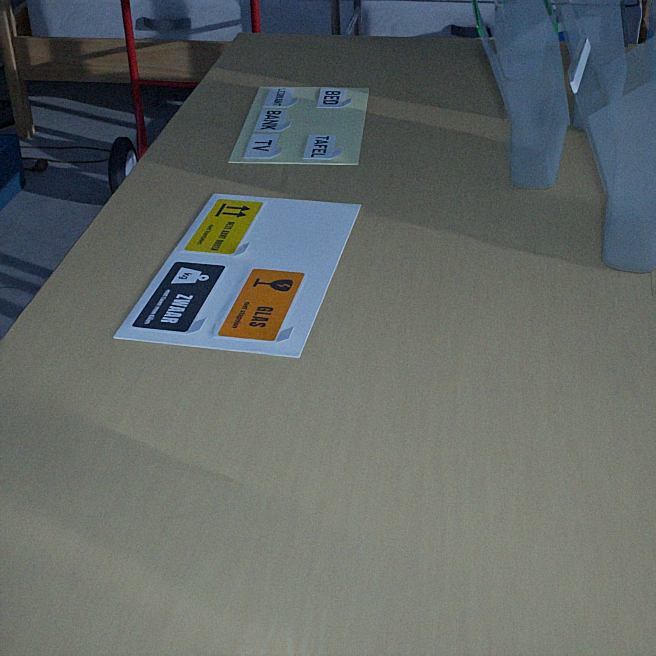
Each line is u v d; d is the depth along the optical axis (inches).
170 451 23.09
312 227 32.36
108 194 115.00
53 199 114.19
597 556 20.04
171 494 21.85
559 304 28.16
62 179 118.82
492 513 21.15
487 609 18.96
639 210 33.04
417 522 20.97
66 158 124.15
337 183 35.29
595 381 25.04
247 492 21.86
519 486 21.84
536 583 19.48
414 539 20.55
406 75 44.87
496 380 25.17
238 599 19.29
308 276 29.69
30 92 145.04
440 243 31.36
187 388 25.15
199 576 19.81
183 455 22.96
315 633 18.56
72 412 24.41
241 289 29.02
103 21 122.04
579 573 19.67
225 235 31.90
